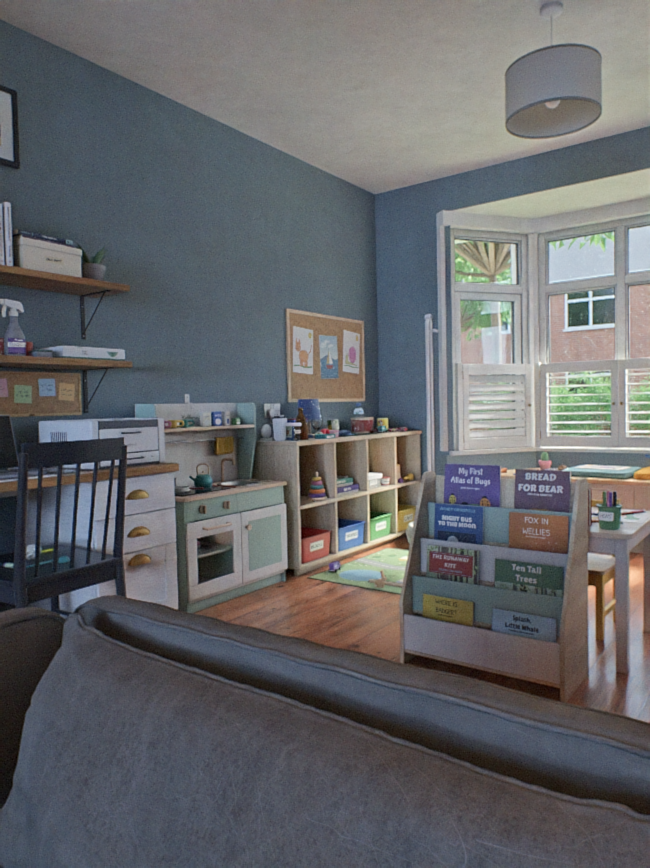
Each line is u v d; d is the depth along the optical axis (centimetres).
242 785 60.0
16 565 195.7
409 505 486.7
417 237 481.4
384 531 446.9
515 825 47.8
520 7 267.4
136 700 71.6
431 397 474.5
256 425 394.1
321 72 316.1
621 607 227.5
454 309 475.6
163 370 336.5
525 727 57.7
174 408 338.5
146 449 270.0
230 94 336.2
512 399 483.8
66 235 291.7
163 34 280.8
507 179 439.2
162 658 79.3
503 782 52.3
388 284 497.9
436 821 49.7
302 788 57.0
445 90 337.2
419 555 250.2
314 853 53.3
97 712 73.1
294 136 390.4
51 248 261.4
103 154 306.9
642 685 218.6
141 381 325.4
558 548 224.4
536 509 235.4
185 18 269.7
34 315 279.8
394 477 453.9
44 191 283.1
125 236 317.2
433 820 49.9
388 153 420.2
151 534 267.0
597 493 418.6
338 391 461.1
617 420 457.0
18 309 256.6
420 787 52.6
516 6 266.6
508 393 483.7
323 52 298.2
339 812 54.2
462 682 64.4
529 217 484.6
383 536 446.5
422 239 479.0
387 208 495.3
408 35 286.0
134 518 260.1
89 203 301.1
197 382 355.5
